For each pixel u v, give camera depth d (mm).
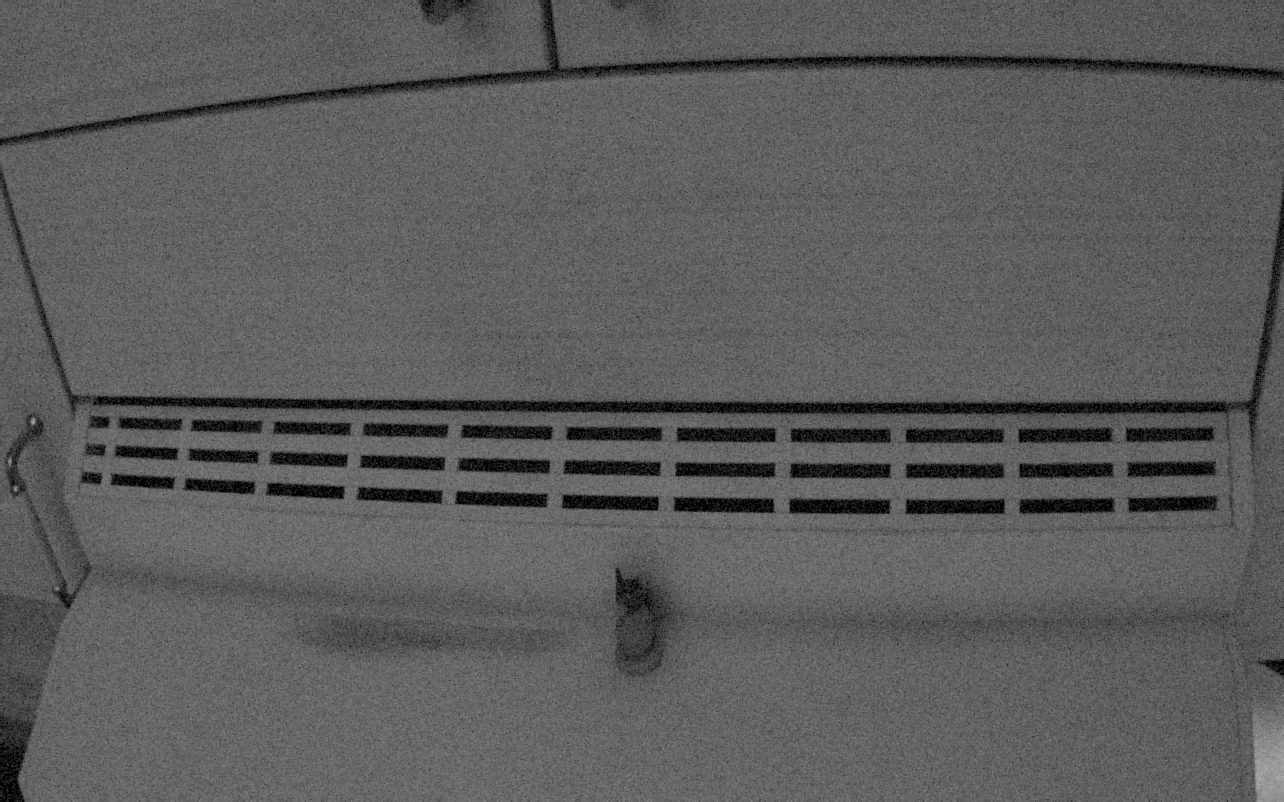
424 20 429
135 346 540
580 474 500
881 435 500
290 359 523
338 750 485
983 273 435
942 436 494
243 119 466
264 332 519
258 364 529
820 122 419
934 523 461
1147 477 444
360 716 493
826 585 482
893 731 445
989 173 414
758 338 470
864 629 484
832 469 514
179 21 448
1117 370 442
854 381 470
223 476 540
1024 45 387
